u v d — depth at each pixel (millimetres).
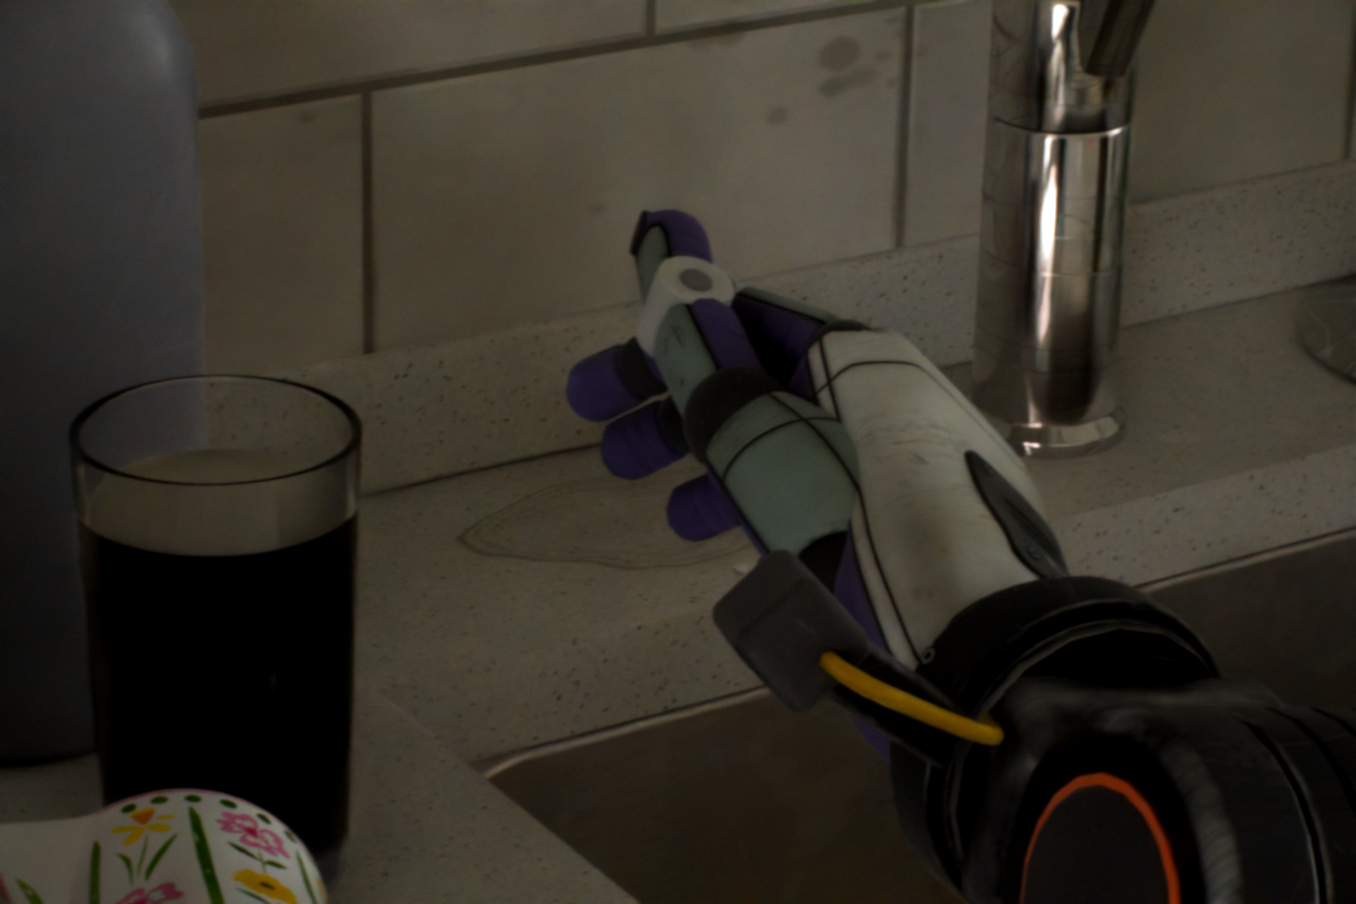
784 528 731
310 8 1095
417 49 1120
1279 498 1207
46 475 957
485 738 1062
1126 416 1221
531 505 1156
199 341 982
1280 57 1315
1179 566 1192
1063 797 631
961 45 1234
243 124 1096
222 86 1088
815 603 613
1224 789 601
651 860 1109
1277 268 1340
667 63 1172
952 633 690
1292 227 1337
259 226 1111
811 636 614
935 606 700
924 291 1253
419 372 1153
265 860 808
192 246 968
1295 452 1209
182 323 970
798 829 1137
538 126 1153
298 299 1127
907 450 732
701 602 1094
